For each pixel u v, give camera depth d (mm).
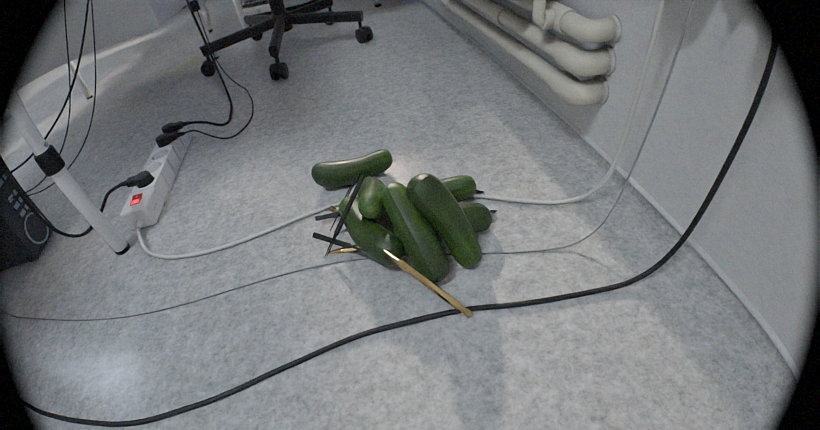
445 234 471
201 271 557
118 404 413
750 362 356
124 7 828
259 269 546
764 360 354
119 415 402
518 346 415
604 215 540
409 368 413
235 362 442
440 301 470
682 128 436
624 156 564
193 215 660
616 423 343
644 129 505
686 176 449
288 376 422
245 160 771
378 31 1287
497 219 560
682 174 455
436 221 461
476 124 760
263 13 1689
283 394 407
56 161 471
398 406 385
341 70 1059
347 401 394
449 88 892
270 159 760
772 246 343
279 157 761
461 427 362
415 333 443
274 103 957
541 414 361
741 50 321
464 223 468
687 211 461
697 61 384
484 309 449
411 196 446
